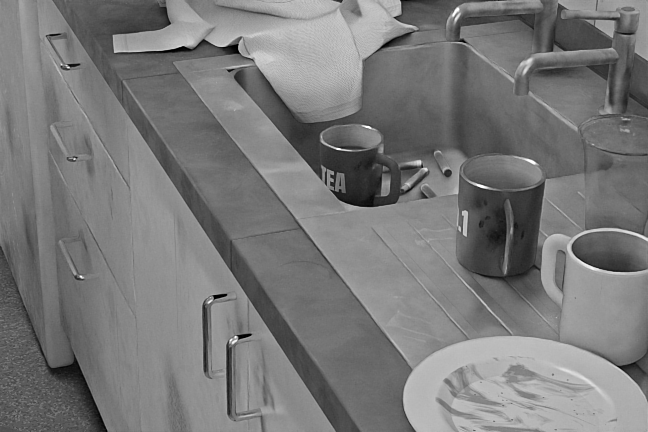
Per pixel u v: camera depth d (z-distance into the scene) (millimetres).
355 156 1805
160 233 1849
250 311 1515
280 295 1375
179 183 1633
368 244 1458
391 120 1984
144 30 1986
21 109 2622
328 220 1501
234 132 1688
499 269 1396
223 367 1655
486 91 1922
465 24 2031
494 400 1214
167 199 1785
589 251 1297
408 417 1166
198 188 1569
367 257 1434
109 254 2188
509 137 1881
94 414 2748
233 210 1525
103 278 2263
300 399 1399
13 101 2699
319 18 1934
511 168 1428
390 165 1809
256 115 1732
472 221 1385
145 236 1934
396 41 1957
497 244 1383
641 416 1177
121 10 2054
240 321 1558
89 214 2292
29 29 2485
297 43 1895
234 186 1574
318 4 2056
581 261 1238
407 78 1964
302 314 1345
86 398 2793
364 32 1925
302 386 1386
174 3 2013
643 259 1285
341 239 1466
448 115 2010
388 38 1935
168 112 1745
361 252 1443
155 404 2039
